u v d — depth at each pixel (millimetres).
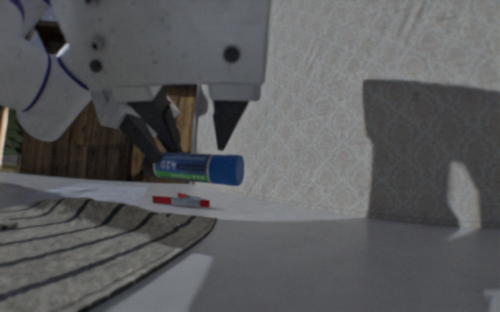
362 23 374
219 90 89
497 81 156
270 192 600
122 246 170
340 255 183
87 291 87
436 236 188
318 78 485
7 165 9055
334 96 443
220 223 319
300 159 518
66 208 216
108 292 93
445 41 226
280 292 123
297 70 549
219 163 146
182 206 443
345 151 411
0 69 114
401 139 309
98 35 54
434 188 249
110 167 1754
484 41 164
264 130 653
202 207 450
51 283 80
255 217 375
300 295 117
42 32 1240
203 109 1114
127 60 64
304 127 516
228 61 63
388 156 329
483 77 176
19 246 103
